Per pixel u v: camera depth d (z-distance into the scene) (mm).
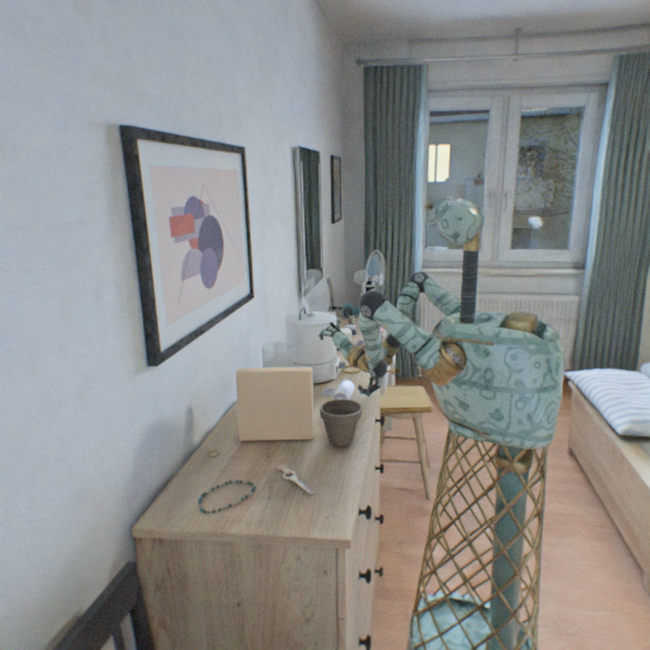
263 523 1106
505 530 1478
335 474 1281
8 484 804
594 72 3692
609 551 2344
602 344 3955
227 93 1620
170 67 1259
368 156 3821
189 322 1344
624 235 3738
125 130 1050
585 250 4146
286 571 1103
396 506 2629
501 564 1507
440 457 3081
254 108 1879
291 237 2450
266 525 1100
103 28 1009
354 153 4030
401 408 2601
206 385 1501
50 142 866
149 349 1163
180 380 1337
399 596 2081
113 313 1040
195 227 1368
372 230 3896
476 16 3269
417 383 4178
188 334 1332
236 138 1701
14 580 836
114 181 1036
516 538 1409
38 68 848
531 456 1452
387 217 3862
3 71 787
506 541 1484
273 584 1114
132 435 1123
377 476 1997
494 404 1325
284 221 2318
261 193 1975
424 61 3602
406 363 4124
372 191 3828
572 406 3064
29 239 822
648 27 3611
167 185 1216
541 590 2121
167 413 1274
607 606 2063
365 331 1361
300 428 1440
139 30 1128
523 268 4216
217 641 1163
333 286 3717
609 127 3617
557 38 3665
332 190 3506
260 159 1957
